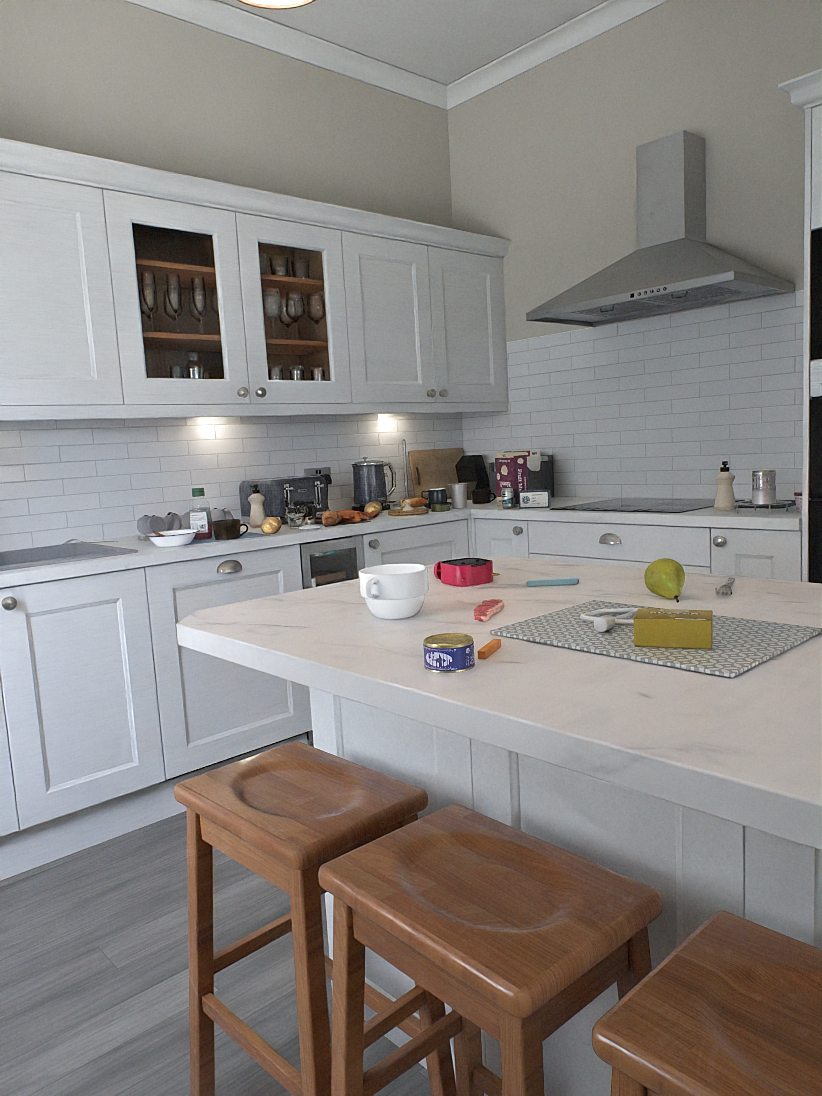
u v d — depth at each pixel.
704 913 1.041
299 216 3.155
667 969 0.819
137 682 2.532
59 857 2.447
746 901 0.995
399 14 3.356
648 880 1.110
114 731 2.499
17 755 2.299
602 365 3.662
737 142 3.096
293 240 3.170
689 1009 0.761
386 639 1.215
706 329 3.275
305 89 3.570
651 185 3.196
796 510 2.706
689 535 2.772
